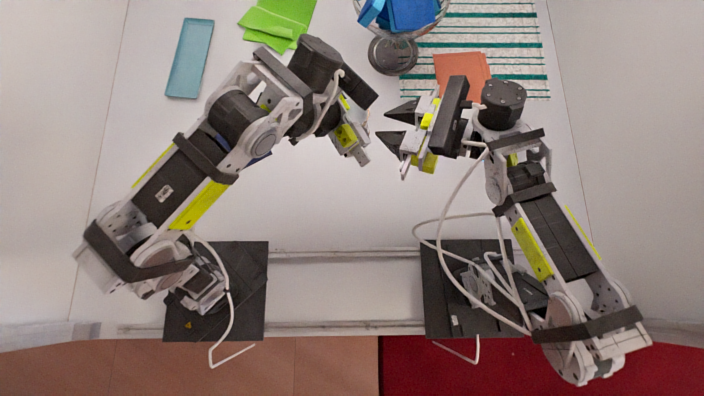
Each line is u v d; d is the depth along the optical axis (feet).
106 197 3.046
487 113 1.725
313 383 5.205
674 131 2.275
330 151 3.198
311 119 1.664
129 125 3.229
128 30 3.499
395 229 3.019
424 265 2.857
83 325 2.660
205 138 1.359
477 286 2.297
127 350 5.277
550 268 1.512
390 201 3.084
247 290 2.748
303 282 2.888
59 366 5.203
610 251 2.825
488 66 3.444
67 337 2.602
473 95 3.347
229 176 1.370
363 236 2.998
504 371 5.281
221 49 3.461
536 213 1.643
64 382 5.148
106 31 3.250
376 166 3.168
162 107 3.283
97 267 1.344
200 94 3.326
